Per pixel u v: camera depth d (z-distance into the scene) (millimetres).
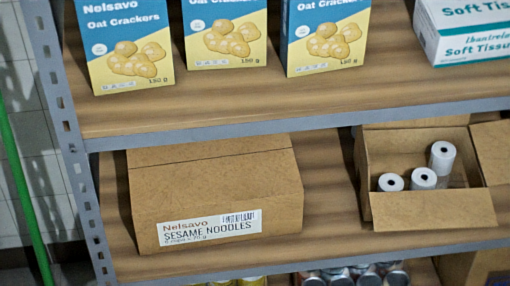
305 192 1695
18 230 2098
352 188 1702
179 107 1276
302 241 1614
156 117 1262
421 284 2033
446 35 1278
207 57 1312
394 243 1610
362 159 1623
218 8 1239
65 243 2166
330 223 1643
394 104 1289
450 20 1301
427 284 2033
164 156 1586
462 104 1311
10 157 1700
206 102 1283
